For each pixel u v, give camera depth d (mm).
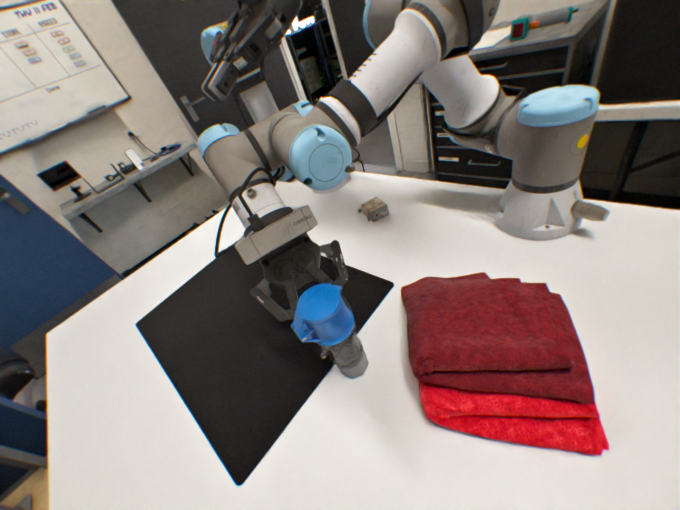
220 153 358
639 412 284
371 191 764
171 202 2558
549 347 287
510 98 447
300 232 310
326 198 815
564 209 440
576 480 264
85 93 1975
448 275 481
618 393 300
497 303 352
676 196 1419
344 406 379
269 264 369
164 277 778
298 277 372
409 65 286
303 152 268
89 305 796
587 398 268
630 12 718
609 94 840
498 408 296
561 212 442
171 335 589
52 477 439
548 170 411
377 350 422
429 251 536
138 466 408
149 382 518
